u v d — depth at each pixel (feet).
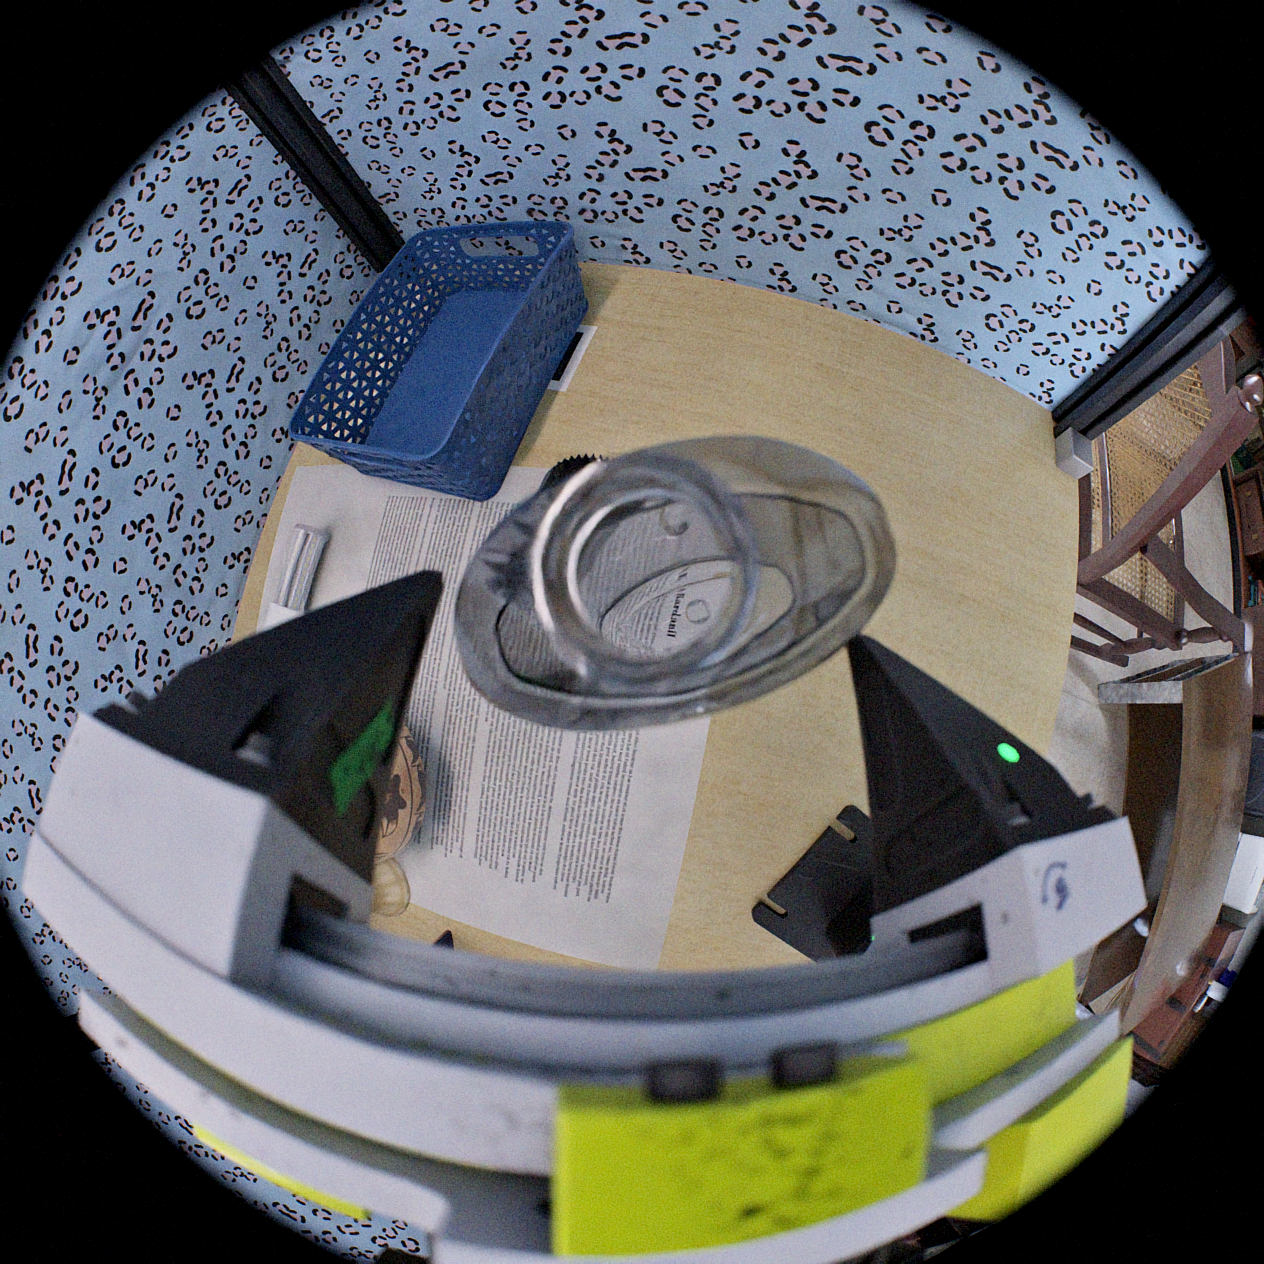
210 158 0.406
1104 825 0.167
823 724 1.239
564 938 1.256
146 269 0.500
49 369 0.329
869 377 1.314
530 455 1.411
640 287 1.440
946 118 0.416
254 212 0.753
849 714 1.233
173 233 0.507
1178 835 1.845
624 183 1.035
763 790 1.241
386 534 1.447
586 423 1.401
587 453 1.390
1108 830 0.165
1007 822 0.177
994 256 0.772
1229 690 1.823
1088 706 3.396
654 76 0.583
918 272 1.002
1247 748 1.660
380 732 0.230
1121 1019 1.611
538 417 1.423
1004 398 1.249
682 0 0.296
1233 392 0.444
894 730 0.281
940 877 0.204
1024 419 1.233
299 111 0.506
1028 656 1.172
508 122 0.789
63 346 0.344
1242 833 1.905
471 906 1.297
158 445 0.904
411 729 1.371
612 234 1.296
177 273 0.630
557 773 1.308
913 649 1.226
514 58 0.520
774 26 0.332
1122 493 1.738
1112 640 2.778
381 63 0.433
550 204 1.178
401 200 1.150
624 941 1.237
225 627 1.464
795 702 1.254
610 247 1.369
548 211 1.216
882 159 0.654
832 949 1.046
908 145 0.567
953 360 1.284
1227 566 3.022
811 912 1.154
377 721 0.223
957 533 1.238
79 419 0.535
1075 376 0.981
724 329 1.385
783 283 1.318
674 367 1.389
